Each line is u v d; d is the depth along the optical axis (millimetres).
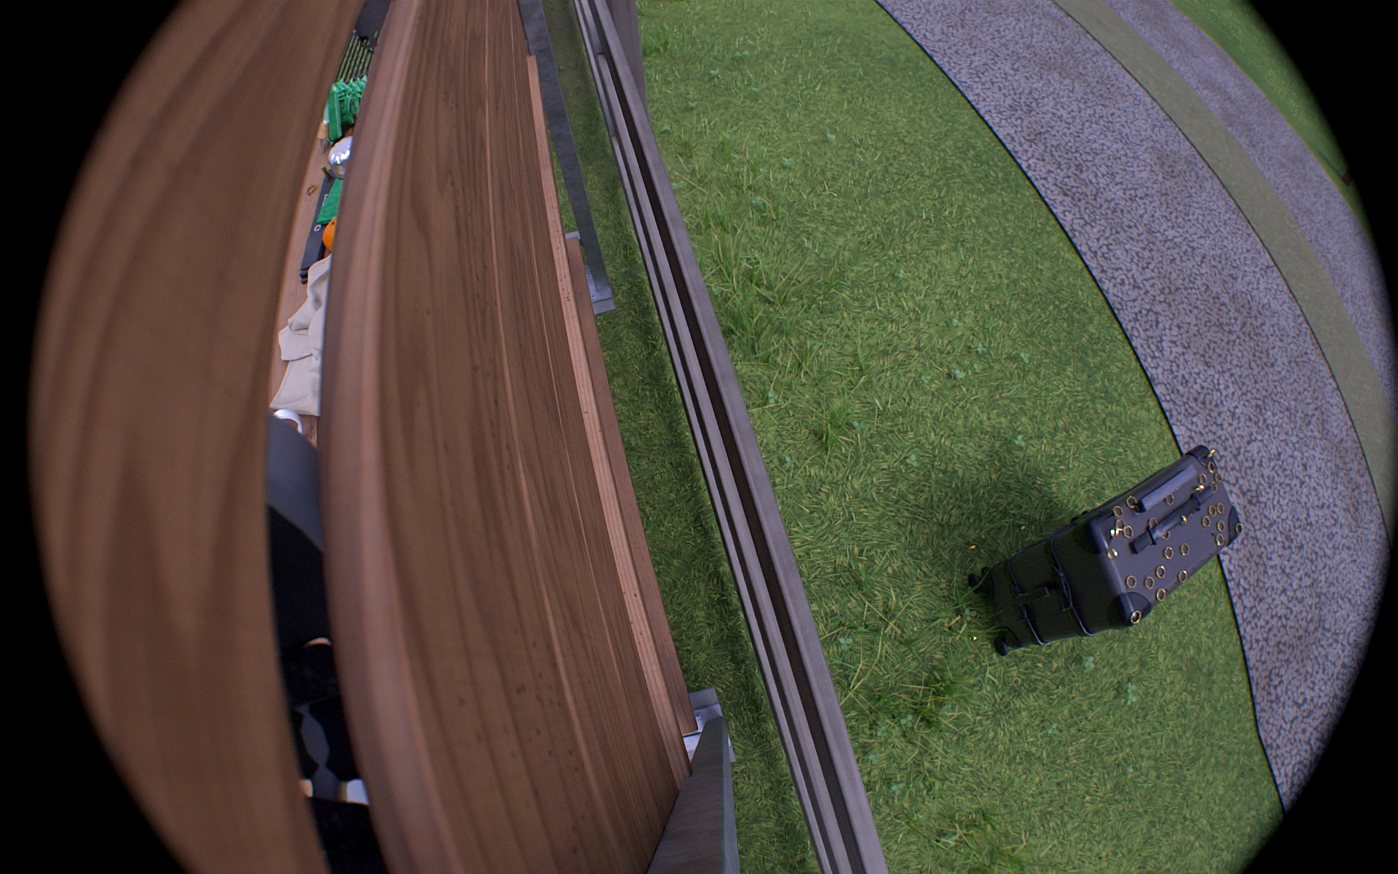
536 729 183
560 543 323
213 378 70
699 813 358
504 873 114
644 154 798
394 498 133
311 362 687
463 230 261
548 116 1089
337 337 143
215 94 69
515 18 744
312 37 108
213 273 72
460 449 195
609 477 641
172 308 61
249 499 75
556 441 401
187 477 60
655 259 1101
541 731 187
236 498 71
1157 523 853
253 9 77
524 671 193
